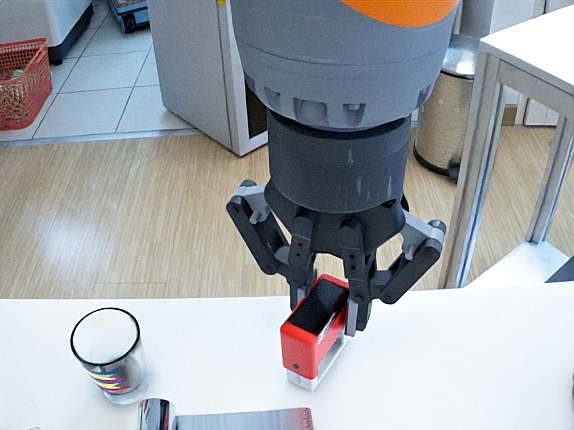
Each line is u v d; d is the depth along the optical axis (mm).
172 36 1808
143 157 1895
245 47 253
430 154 1765
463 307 457
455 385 404
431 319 450
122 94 2218
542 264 1288
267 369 421
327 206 299
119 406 398
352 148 276
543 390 395
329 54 230
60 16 2358
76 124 2071
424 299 465
